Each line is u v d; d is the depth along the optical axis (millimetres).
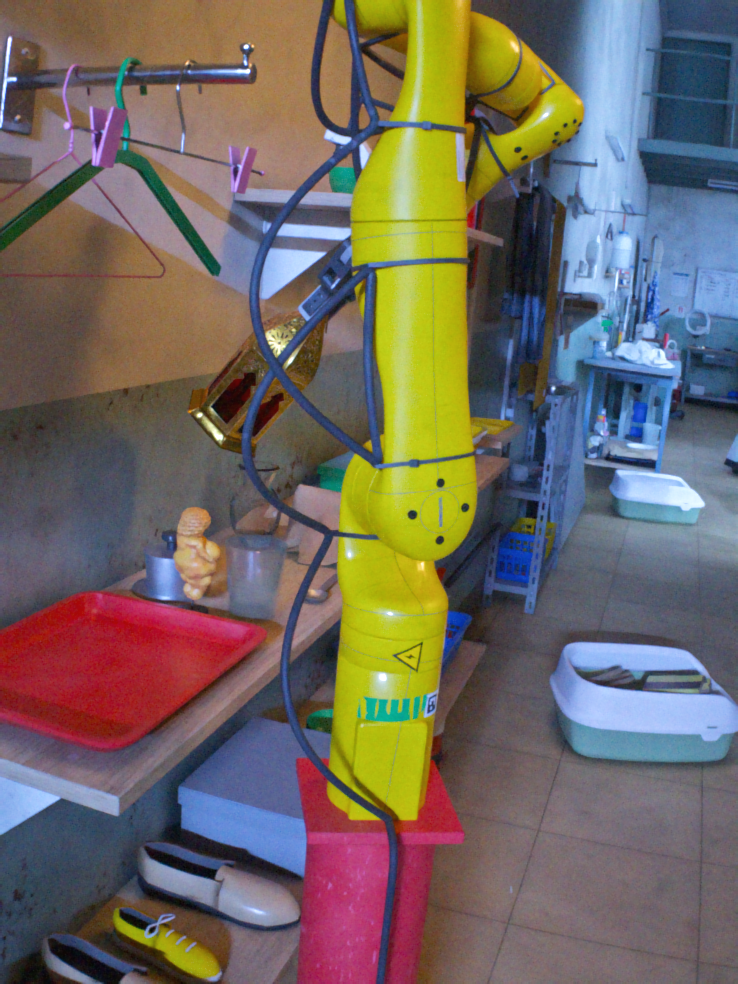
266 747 1577
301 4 1449
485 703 3037
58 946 1115
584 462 6312
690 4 10644
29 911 1093
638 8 7690
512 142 980
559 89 964
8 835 1039
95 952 1111
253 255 1448
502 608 3946
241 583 1256
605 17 5408
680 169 10180
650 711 2642
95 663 960
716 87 11829
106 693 897
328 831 831
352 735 851
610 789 2549
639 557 4896
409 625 821
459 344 774
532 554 3867
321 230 1448
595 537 5215
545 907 2011
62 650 981
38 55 882
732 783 2615
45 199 745
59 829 1145
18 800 914
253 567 1326
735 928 1951
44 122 922
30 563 1028
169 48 1116
